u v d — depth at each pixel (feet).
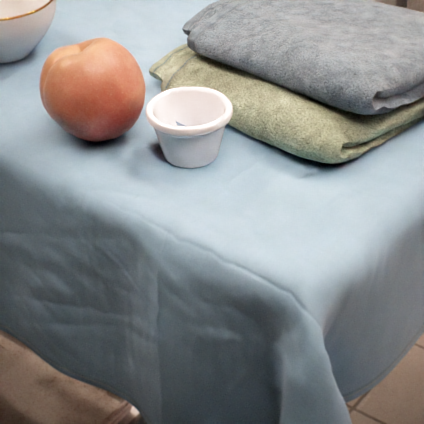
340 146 2.351
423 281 2.456
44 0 2.981
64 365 2.717
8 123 2.611
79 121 2.401
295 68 2.446
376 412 5.501
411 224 2.299
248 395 2.348
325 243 2.155
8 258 2.678
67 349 2.670
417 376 5.736
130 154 2.479
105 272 2.420
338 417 2.067
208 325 2.233
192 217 2.252
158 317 2.307
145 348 2.414
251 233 2.194
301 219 2.243
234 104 2.526
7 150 2.500
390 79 2.394
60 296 2.568
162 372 2.389
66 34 3.065
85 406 4.601
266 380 2.283
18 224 2.557
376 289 2.228
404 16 2.664
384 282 2.251
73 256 2.454
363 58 2.422
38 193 2.433
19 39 2.793
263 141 2.498
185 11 3.201
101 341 2.581
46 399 4.637
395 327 2.382
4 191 2.536
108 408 4.591
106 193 2.332
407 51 2.482
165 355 2.352
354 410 5.518
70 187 2.375
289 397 2.076
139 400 2.581
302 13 2.681
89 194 2.345
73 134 2.469
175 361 2.342
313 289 2.043
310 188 2.348
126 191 2.333
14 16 2.743
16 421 4.514
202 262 2.166
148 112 2.383
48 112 2.468
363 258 2.157
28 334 2.789
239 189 2.348
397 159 2.447
